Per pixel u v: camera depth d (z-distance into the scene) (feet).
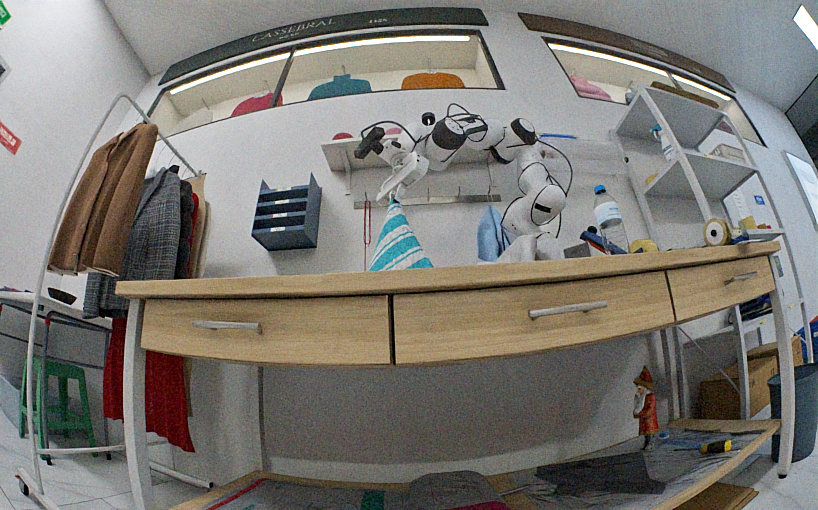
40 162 3.145
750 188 4.568
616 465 2.139
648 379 2.472
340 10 6.596
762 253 1.525
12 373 2.000
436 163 3.016
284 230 3.668
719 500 1.181
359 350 1.455
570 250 1.771
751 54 5.089
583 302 1.507
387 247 2.384
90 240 1.804
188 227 3.024
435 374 3.527
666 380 3.116
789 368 1.159
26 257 2.921
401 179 2.602
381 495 2.337
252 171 4.718
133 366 1.411
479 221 4.250
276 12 6.247
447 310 1.519
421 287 1.499
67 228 1.899
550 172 4.555
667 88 3.570
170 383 2.549
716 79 6.337
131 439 1.209
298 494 2.212
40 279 1.322
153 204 2.855
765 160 5.035
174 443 2.291
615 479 1.801
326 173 4.620
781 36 3.384
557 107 5.147
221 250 4.190
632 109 4.200
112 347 2.642
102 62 4.418
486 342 1.455
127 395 1.326
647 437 2.299
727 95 6.351
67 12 2.312
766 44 4.223
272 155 4.824
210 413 3.291
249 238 4.248
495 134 3.438
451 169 4.582
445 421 3.312
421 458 3.145
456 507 1.699
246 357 1.437
